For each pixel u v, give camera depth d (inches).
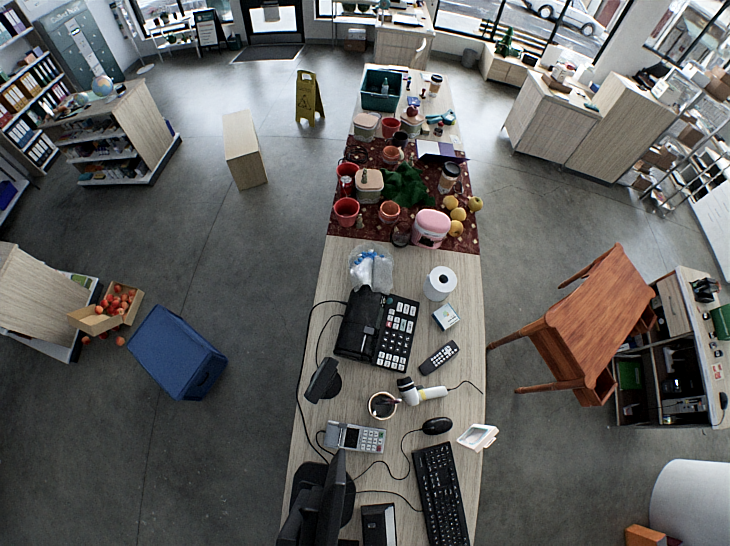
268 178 101.06
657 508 49.24
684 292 47.22
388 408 35.61
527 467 61.98
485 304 82.96
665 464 57.75
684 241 103.93
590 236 97.93
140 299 77.50
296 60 147.71
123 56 143.01
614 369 69.09
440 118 61.44
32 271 50.18
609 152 95.56
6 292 42.53
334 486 15.44
